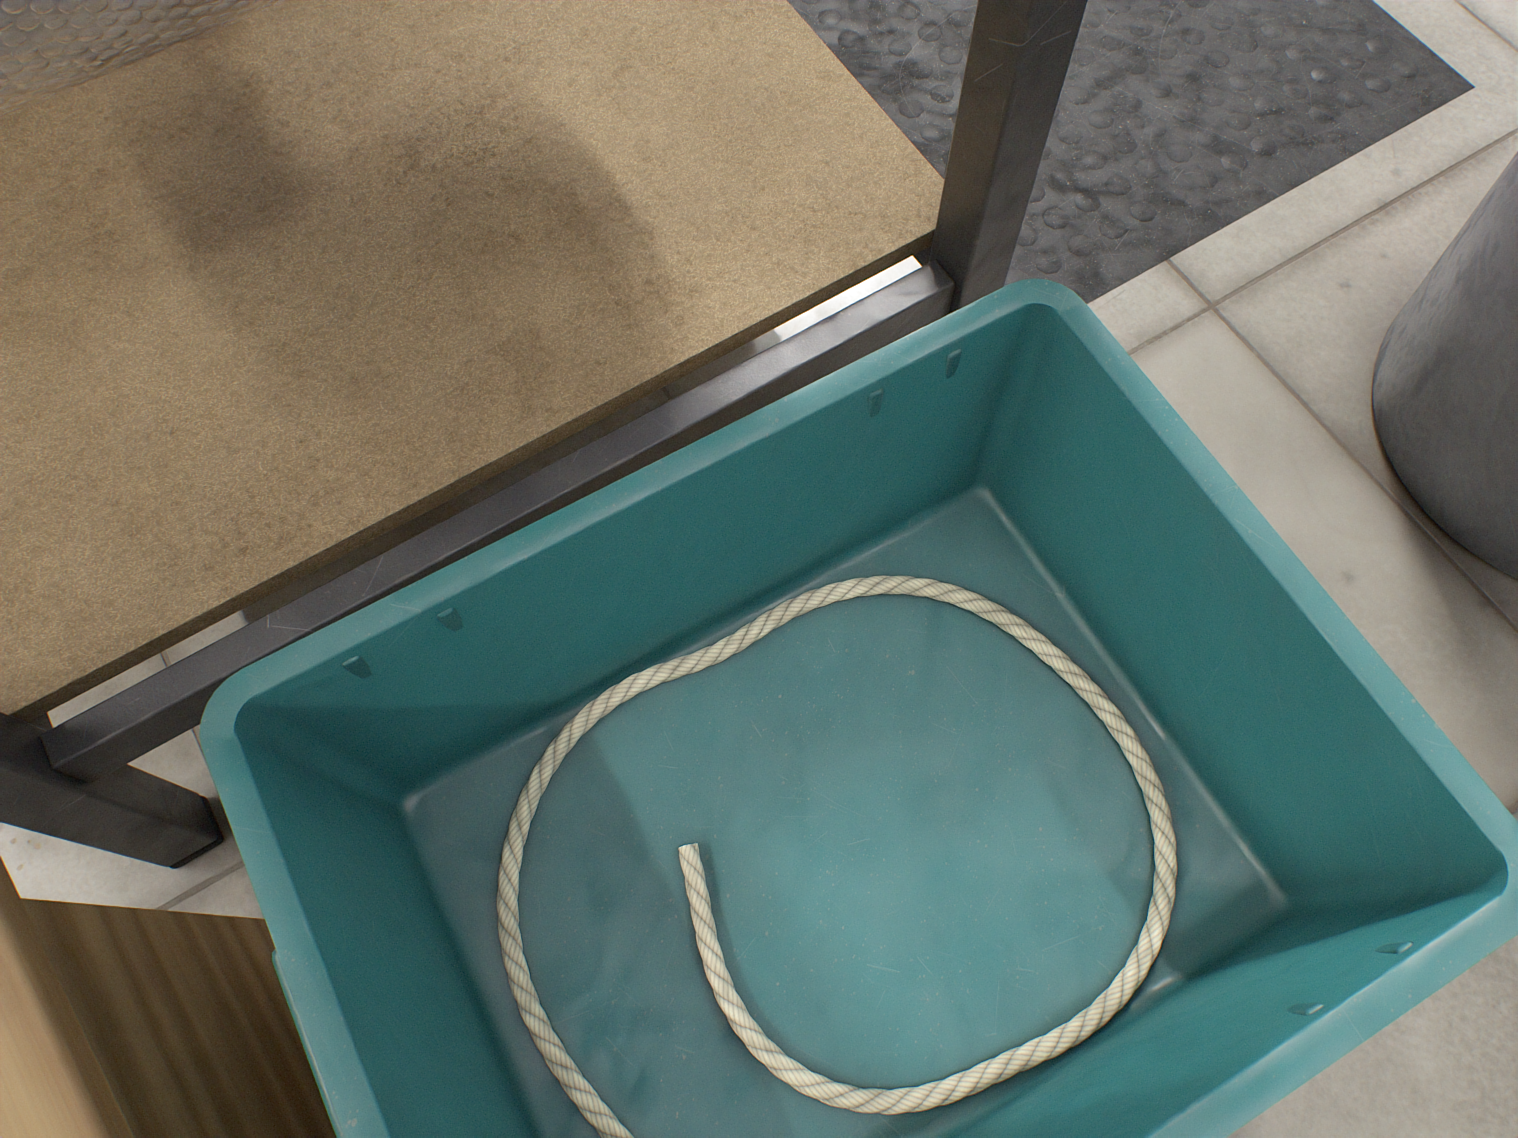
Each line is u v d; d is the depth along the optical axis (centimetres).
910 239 73.7
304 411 69.3
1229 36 110.5
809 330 73.1
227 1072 50.5
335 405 69.5
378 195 76.0
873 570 59.4
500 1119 45.8
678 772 55.3
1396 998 37.1
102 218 75.7
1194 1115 35.9
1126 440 47.9
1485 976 76.1
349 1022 37.7
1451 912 39.3
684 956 51.9
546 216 75.0
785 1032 50.5
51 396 70.1
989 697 56.5
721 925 52.4
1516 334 74.0
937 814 54.2
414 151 77.5
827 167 76.2
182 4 48.9
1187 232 101.2
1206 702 51.2
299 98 79.7
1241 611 46.0
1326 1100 73.3
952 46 110.6
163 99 79.9
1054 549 57.6
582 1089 48.9
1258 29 110.7
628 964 51.8
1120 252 100.3
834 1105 48.6
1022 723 55.9
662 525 47.4
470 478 67.9
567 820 54.5
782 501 51.3
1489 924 38.0
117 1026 44.6
